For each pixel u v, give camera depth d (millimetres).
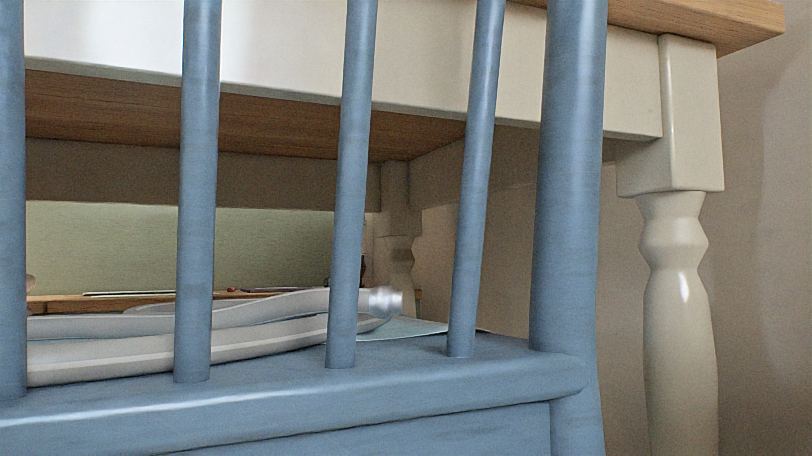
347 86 241
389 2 419
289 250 1459
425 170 1063
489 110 268
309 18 391
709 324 537
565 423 281
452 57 439
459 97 439
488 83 267
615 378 781
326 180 1097
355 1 238
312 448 233
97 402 195
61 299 962
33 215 1225
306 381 226
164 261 1329
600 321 808
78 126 835
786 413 577
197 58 213
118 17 339
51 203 1241
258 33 375
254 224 1426
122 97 704
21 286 198
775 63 594
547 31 296
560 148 286
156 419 199
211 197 220
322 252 1496
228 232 1397
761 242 604
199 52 212
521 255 976
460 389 252
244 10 372
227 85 368
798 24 575
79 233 1259
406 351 300
